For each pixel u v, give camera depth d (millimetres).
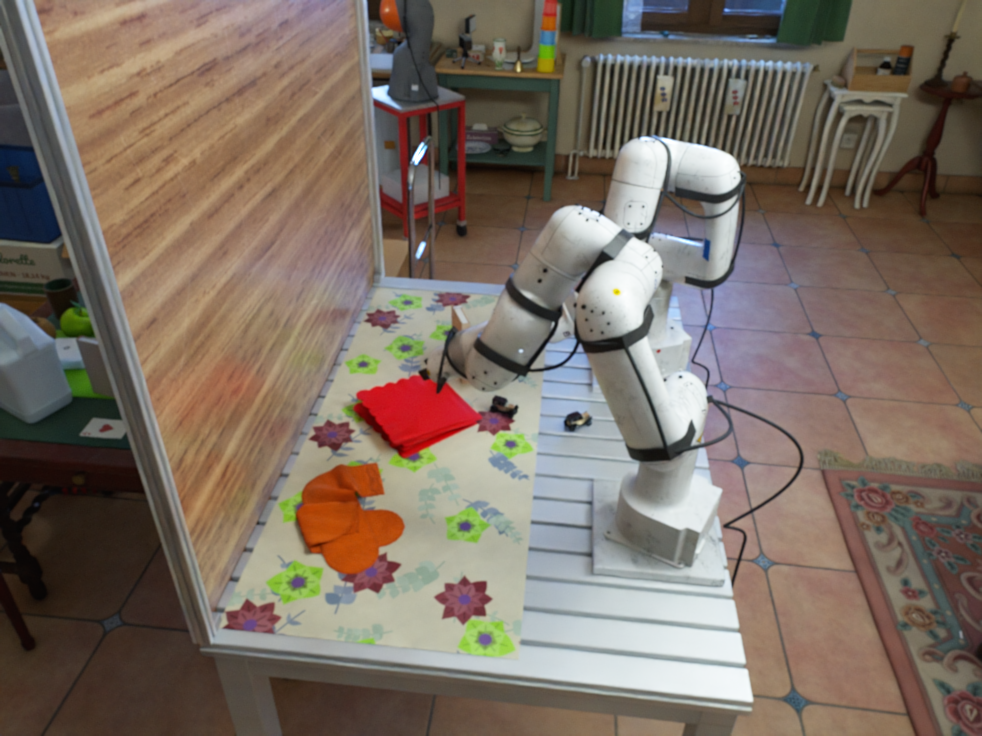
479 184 4755
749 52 4436
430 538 1207
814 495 2560
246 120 1073
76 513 2435
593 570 1152
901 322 3484
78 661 2009
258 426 1204
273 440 1275
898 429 2854
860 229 4300
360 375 1564
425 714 1903
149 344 860
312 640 1054
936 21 4247
